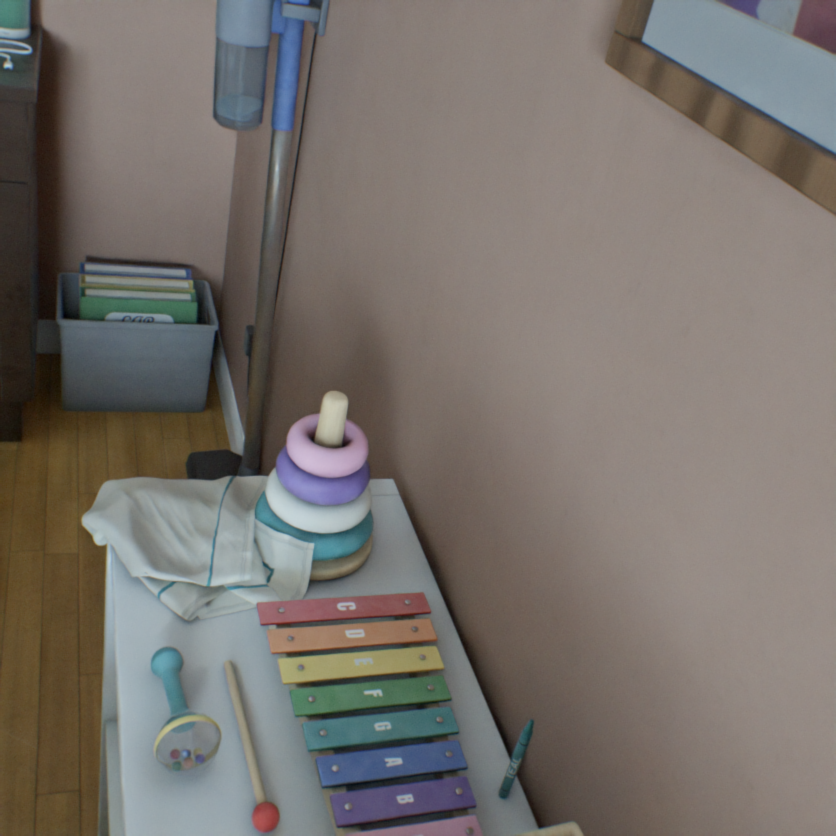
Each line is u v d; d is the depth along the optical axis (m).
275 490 0.938
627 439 0.679
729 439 0.574
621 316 0.687
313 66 1.566
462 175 0.967
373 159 1.252
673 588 0.626
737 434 0.567
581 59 0.743
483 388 0.916
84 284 2.184
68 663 1.668
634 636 0.669
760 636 0.547
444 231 1.013
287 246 1.747
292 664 0.819
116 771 1.115
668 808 0.630
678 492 0.622
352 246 1.344
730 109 0.542
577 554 0.745
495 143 0.893
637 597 0.666
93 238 2.328
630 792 0.673
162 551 0.921
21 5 1.879
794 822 0.521
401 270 1.144
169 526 0.951
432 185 1.048
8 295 1.897
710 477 0.591
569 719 0.756
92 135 2.191
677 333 0.624
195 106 2.220
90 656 1.690
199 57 2.162
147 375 2.266
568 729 0.757
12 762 1.491
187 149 2.271
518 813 0.776
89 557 1.888
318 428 0.919
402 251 1.141
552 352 0.785
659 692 0.641
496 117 0.891
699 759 0.600
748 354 0.558
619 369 0.689
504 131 0.874
